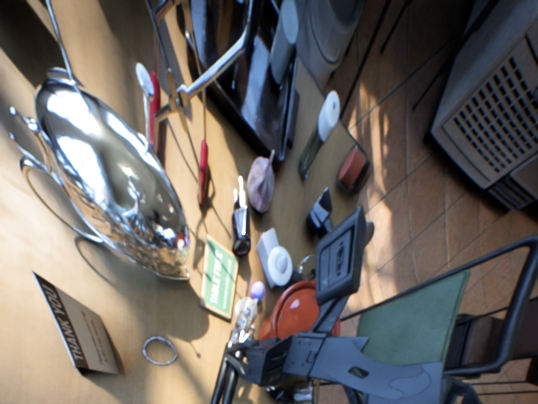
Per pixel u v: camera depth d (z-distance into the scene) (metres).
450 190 2.019
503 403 2.794
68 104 0.210
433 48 1.727
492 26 1.622
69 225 0.295
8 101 0.292
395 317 0.723
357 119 1.516
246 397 0.435
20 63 0.298
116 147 0.219
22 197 0.289
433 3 1.679
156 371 0.342
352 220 0.139
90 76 0.322
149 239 0.255
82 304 0.280
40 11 0.308
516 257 2.583
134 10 0.345
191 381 0.371
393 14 1.555
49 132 0.216
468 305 2.373
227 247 0.402
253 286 0.406
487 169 1.977
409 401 0.148
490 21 1.638
